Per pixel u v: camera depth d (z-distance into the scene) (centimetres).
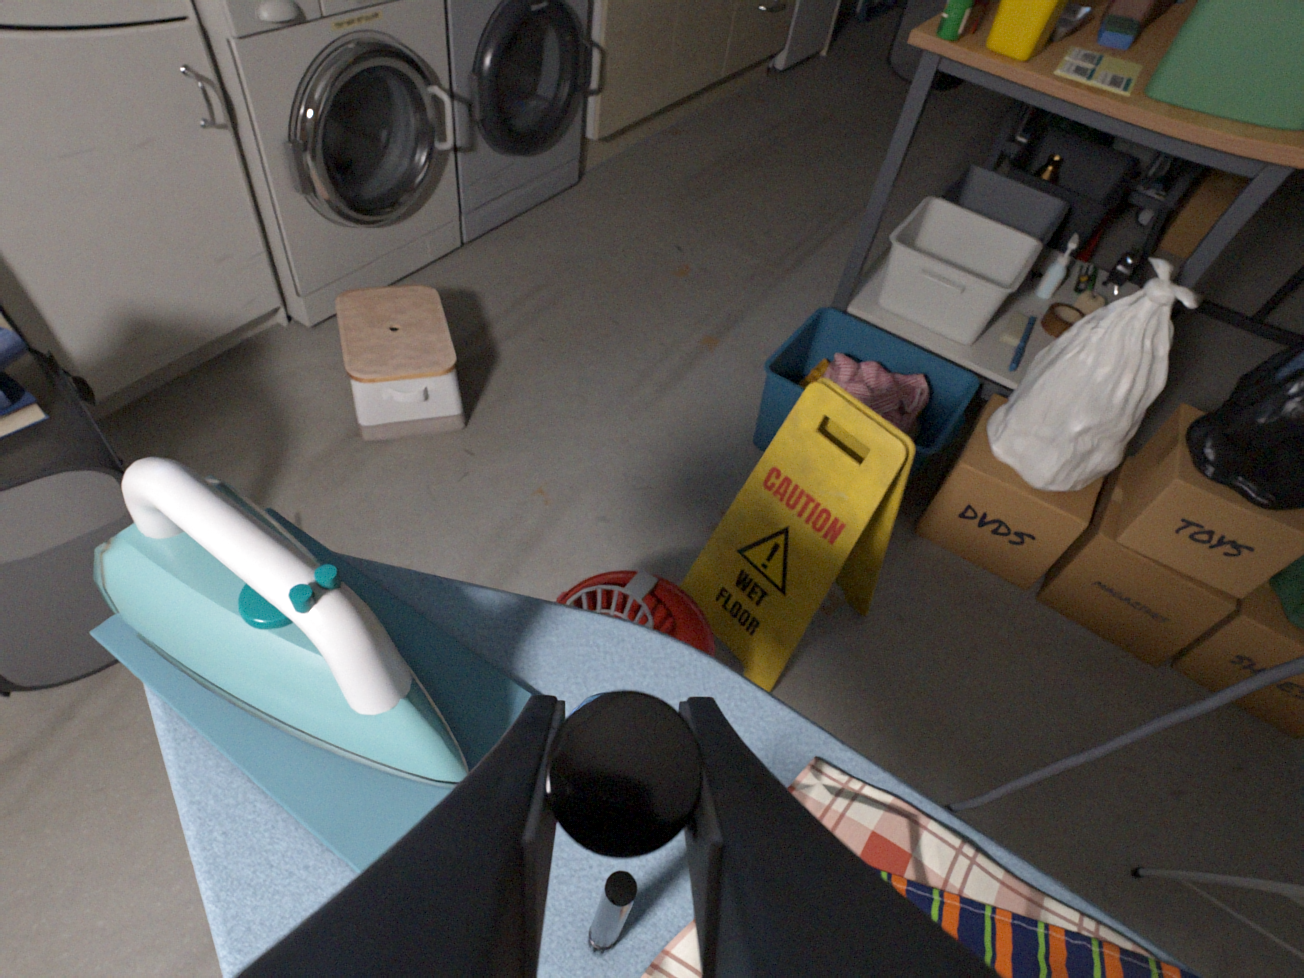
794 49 362.1
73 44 135.7
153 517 46.0
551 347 215.5
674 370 216.3
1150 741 158.4
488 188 234.3
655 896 45.5
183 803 45.5
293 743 47.9
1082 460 157.8
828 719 152.0
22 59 132.2
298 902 42.8
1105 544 159.0
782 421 187.8
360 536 165.5
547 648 55.1
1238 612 155.3
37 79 134.2
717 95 335.7
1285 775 157.4
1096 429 152.5
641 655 55.7
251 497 168.4
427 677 51.8
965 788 146.5
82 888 117.0
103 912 115.3
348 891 5.5
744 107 339.5
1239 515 140.5
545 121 237.1
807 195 293.7
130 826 123.1
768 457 133.7
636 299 235.8
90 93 139.9
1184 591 154.7
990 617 173.9
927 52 157.5
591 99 257.5
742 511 141.4
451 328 214.8
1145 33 170.9
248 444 178.0
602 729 7.0
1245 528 141.6
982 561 181.3
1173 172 345.6
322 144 173.6
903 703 156.6
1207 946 133.5
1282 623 153.4
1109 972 45.8
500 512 174.8
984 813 143.8
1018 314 211.4
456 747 47.0
